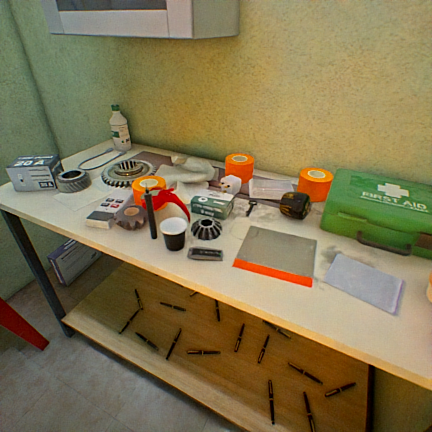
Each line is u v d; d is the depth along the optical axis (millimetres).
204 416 1005
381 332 466
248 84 846
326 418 883
